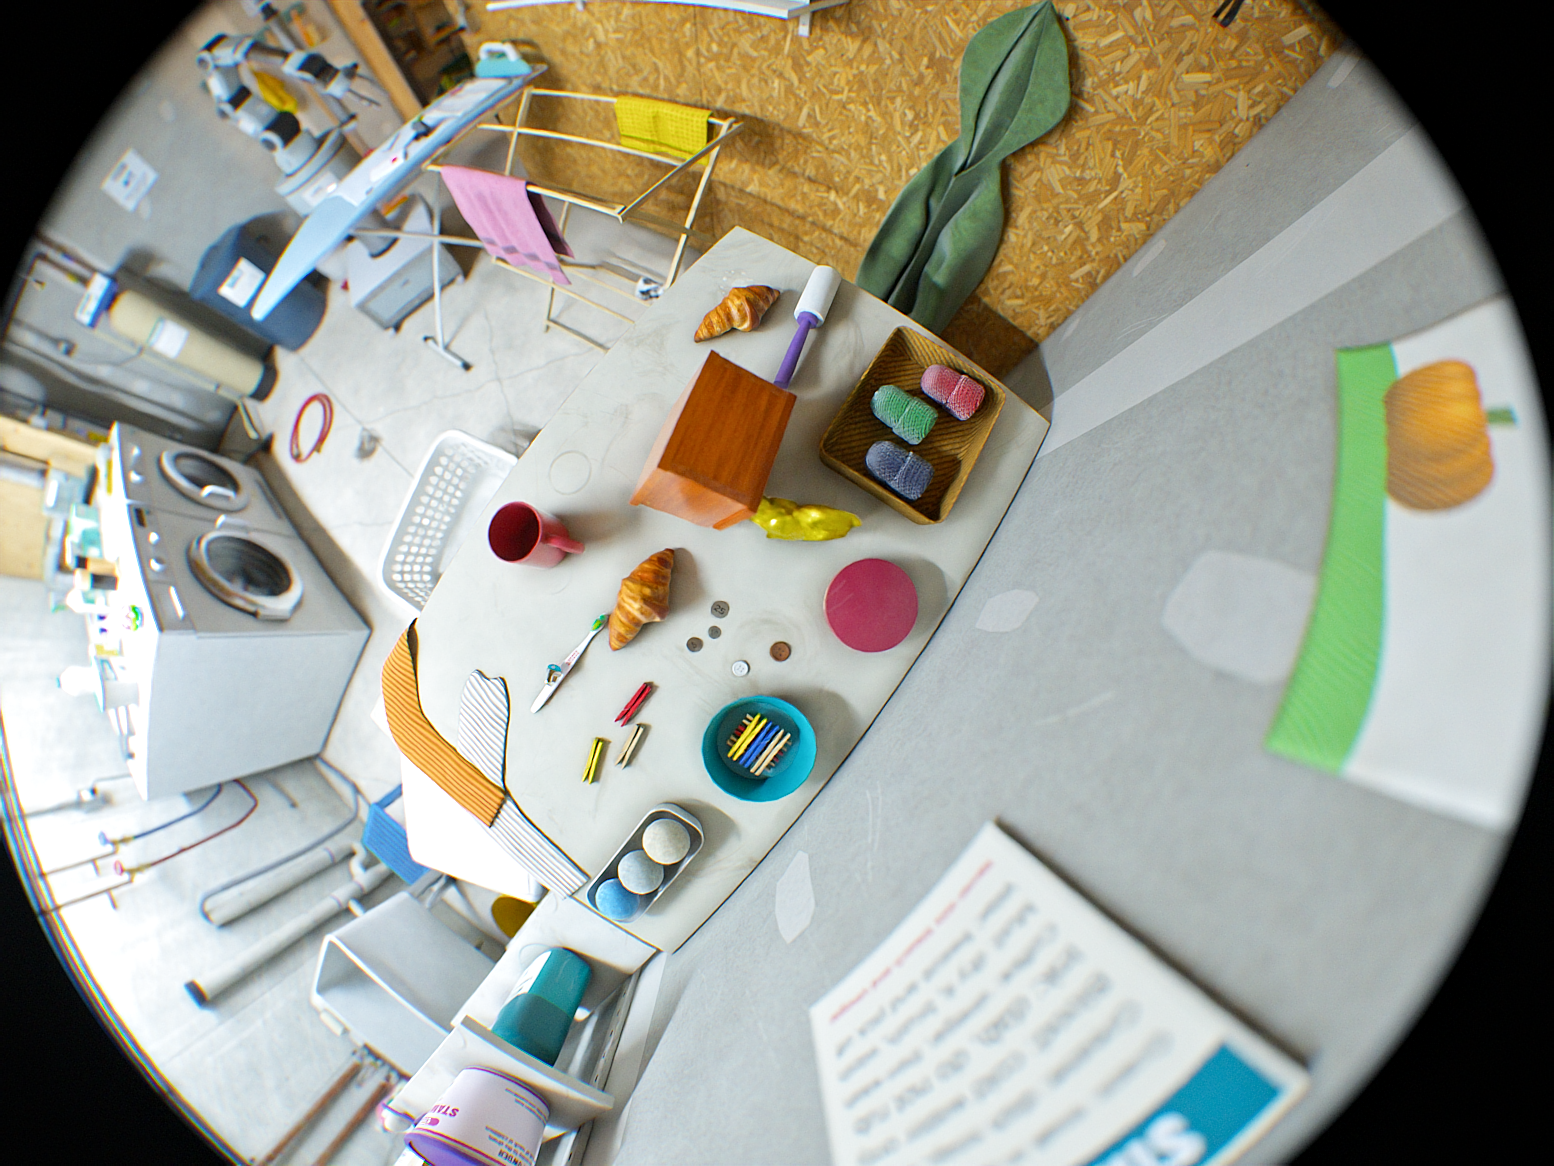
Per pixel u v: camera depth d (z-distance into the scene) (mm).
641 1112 254
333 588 1441
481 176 672
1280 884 72
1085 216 634
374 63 805
